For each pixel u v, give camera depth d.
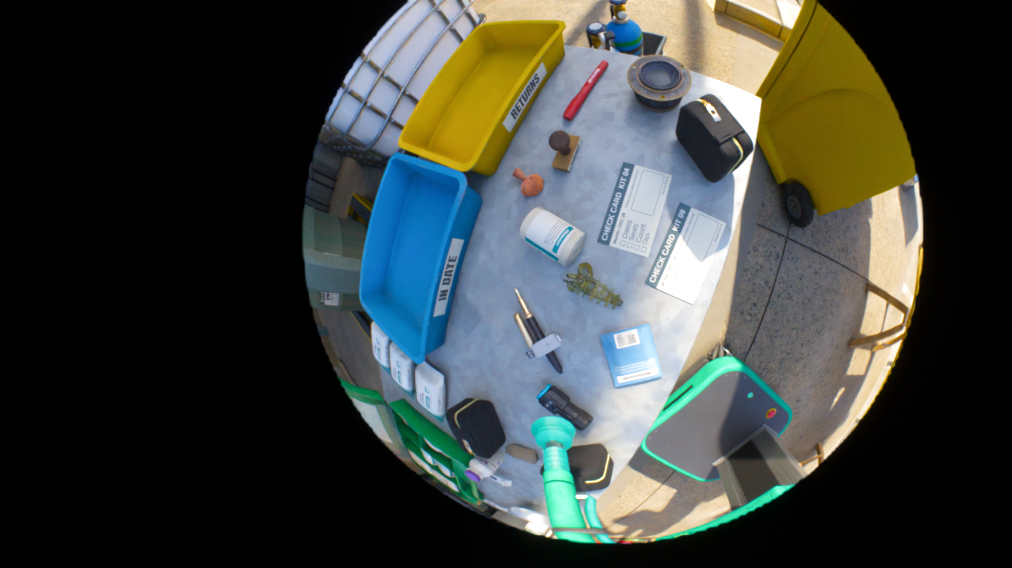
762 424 0.740
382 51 0.493
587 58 0.450
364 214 1.153
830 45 0.364
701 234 0.391
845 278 1.013
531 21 0.383
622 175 0.412
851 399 0.863
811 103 0.660
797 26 0.445
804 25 0.406
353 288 0.557
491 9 1.485
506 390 0.389
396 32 0.493
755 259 1.084
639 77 0.374
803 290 1.040
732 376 0.790
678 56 1.239
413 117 0.385
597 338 0.388
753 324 1.049
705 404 0.785
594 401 0.375
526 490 0.352
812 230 1.068
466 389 0.395
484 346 0.402
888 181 0.400
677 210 0.399
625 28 0.726
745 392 0.775
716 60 1.219
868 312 0.957
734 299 1.073
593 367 0.383
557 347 0.368
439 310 0.370
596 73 0.426
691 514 0.862
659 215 0.400
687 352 0.373
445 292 0.380
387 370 0.395
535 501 0.344
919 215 0.878
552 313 0.399
